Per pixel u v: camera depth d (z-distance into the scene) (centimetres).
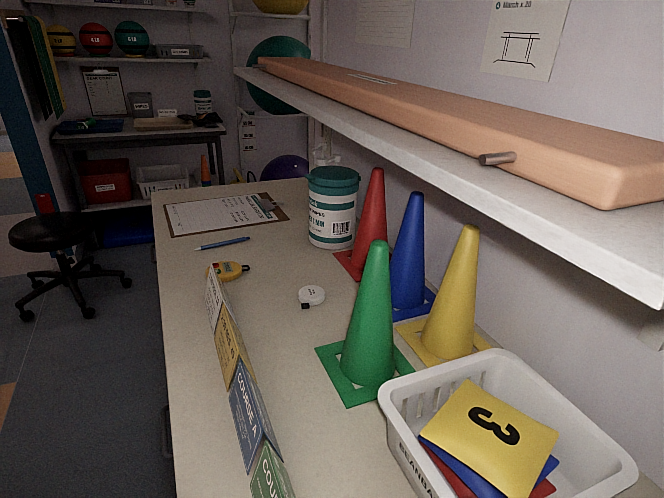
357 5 99.6
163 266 91.2
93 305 222.3
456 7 69.4
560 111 54.9
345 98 67.9
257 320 76.0
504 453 43.4
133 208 326.4
